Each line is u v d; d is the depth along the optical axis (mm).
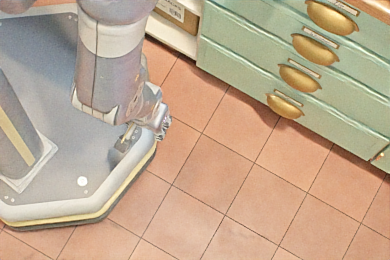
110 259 2168
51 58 2011
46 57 2011
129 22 1025
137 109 1343
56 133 1971
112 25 1038
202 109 2266
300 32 1640
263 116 2268
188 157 2235
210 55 2030
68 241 2174
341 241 2201
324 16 1482
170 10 2118
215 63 2062
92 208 1943
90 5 1000
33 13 2036
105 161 1961
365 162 2251
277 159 2243
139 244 2179
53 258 2163
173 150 2238
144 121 1565
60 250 2168
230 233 2194
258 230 2199
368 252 2197
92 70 1142
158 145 2239
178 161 2232
